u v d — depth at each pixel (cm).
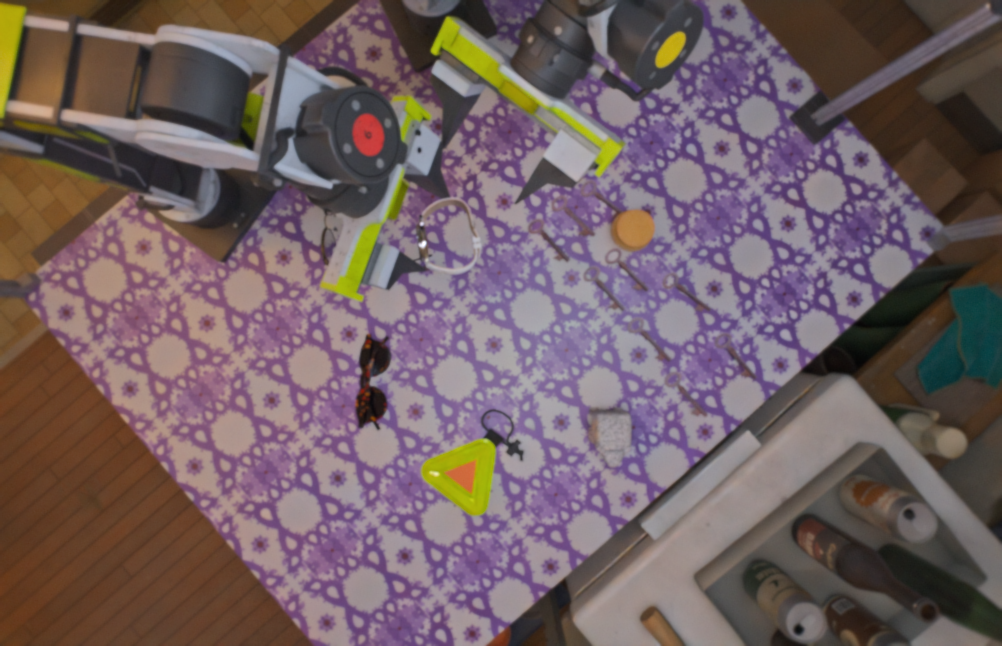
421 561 77.1
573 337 78.3
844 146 79.4
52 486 167.2
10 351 168.6
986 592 83.0
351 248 43.8
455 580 77.0
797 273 78.7
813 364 155.3
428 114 47.7
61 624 165.7
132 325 78.2
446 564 77.1
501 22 80.0
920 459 83.8
